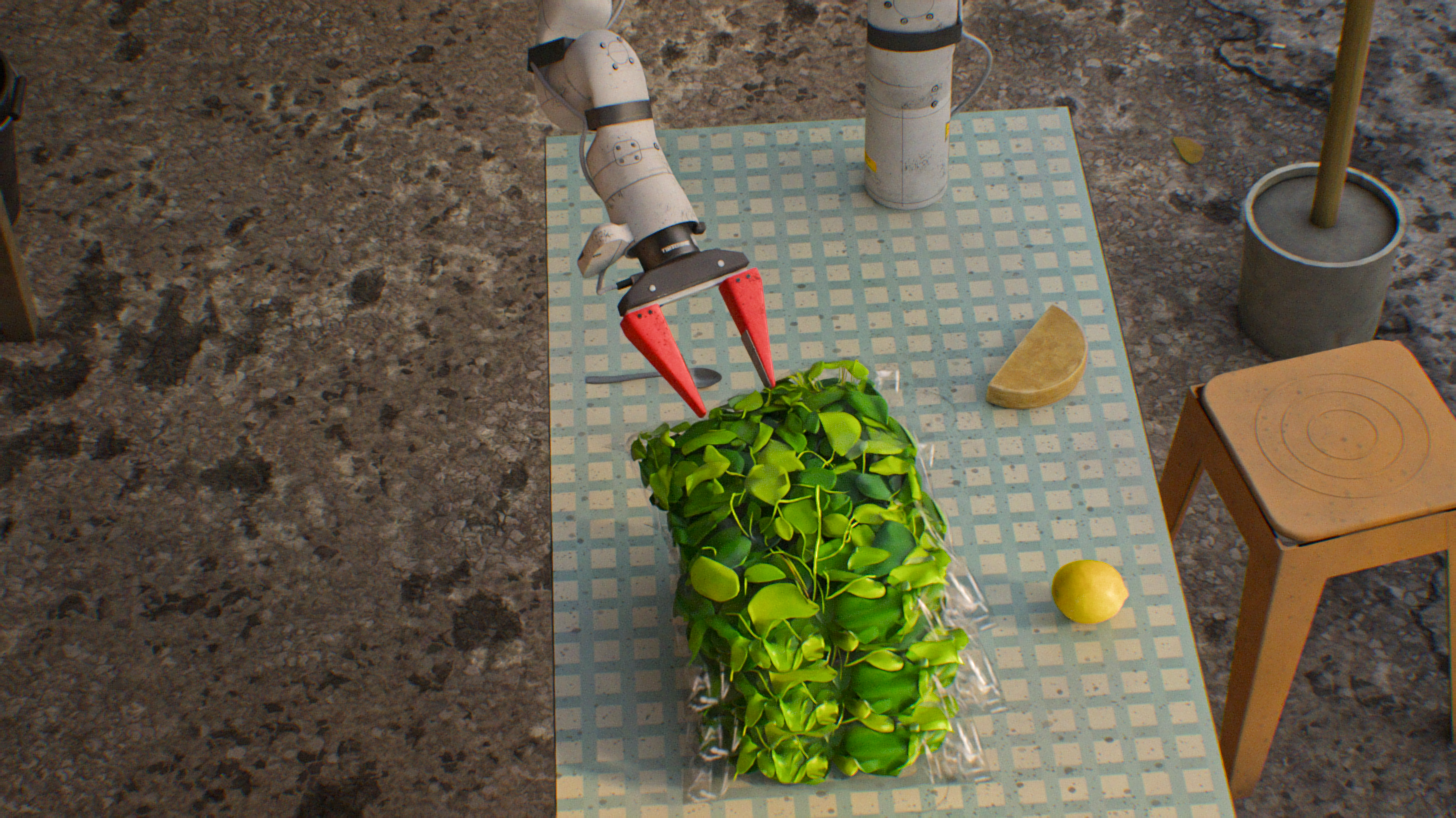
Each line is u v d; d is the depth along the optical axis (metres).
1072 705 2.424
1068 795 2.353
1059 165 2.958
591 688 2.453
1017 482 2.621
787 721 2.275
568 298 2.826
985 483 2.621
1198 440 3.131
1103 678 2.445
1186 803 2.344
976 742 2.397
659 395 2.719
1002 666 2.458
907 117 2.815
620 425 2.691
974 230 2.885
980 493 2.612
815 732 2.340
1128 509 2.592
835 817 2.343
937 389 2.715
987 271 2.838
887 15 2.721
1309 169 3.750
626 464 2.652
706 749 2.400
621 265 2.860
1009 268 2.841
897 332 2.776
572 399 2.719
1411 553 3.014
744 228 2.897
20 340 3.843
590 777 2.381
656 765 2.389
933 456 2.649
